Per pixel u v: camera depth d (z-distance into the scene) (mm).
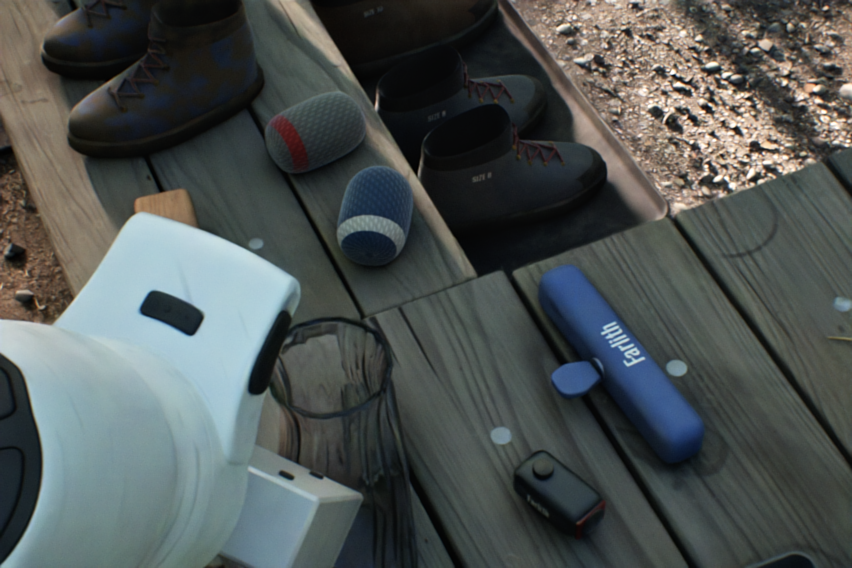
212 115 1753
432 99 2233
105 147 1721
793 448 1104
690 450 1083
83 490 446
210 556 585
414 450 1107
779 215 1233
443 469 1098
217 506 560
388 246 1609
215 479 553
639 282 1195
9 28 1870
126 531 477
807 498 1079
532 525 1070
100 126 1706
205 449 545
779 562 1019
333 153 1704
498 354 1156
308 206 1695
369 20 2382
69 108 1788
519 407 1128
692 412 1082
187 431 539
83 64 1797
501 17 2533
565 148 2267
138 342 570
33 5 1894
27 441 432
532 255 2233
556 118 2395
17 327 468
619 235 1223
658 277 1198
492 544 1061
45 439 434
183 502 533
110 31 1782
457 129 2198
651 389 1092
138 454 479
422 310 1182
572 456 1102
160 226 589
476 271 2217
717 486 1086
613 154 2346
